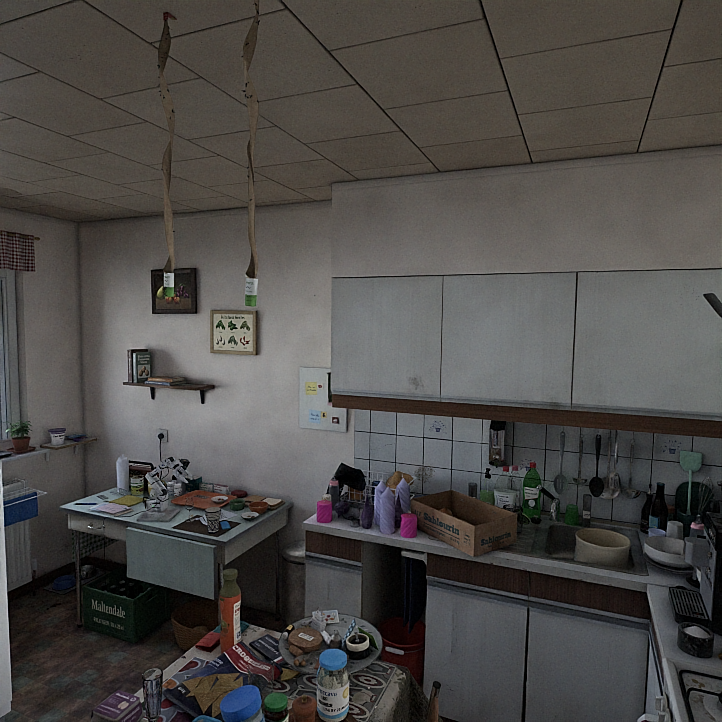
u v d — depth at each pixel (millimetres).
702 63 1393
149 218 3511
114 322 3701
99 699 2553
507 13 1183
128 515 2959
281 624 3218
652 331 2137
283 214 3122
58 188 2803
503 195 2326
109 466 3813
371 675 1573
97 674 2735
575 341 2252
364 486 2668
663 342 2125
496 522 2214
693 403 2098
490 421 2732
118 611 3030
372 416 2987
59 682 2669
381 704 1454
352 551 2442
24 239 3378
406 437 2917
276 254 3159
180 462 2929
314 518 2564
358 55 1380
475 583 2226
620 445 2502
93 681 2681
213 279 3348
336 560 2471
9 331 3427
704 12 1167
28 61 1430
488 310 2385
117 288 3669
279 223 3137
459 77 1495
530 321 2318
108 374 3756
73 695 2577
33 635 3065
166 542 2737
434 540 2320
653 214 2108
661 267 2110
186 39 1310
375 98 1642
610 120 1788
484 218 2365
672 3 1136
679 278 2088
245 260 3246
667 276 2104
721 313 1306
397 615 2962
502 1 1140
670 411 2131
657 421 2172
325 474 3129
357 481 2736
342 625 1729
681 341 2100
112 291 3689
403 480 2531
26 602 3423
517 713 2193
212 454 3444
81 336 3836
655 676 1798
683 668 1457
